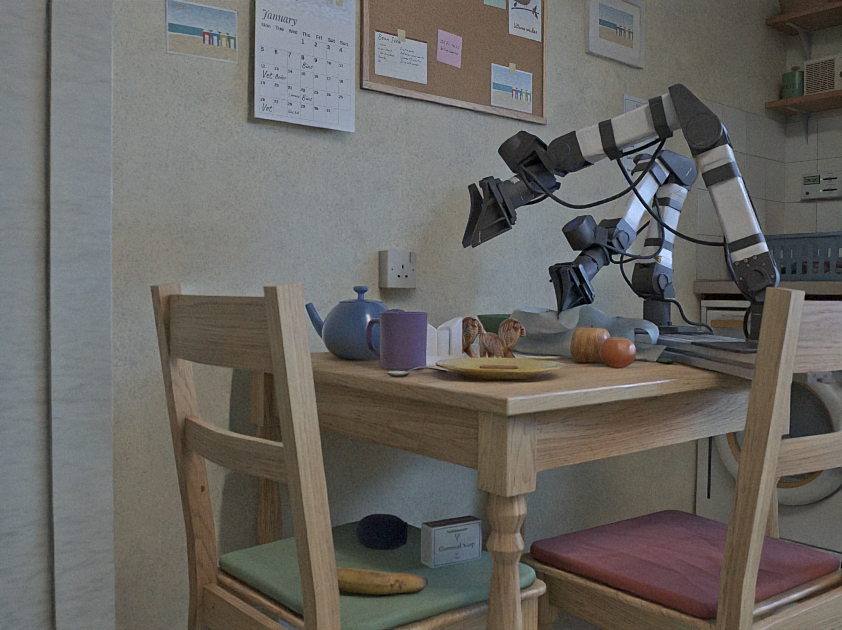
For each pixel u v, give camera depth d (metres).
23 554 0.833
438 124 1.927
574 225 1.741
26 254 0.827
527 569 1.206
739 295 2.792
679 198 1.872
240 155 1.606
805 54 2.902
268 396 1.559
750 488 1.009
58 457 0.846
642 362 1.529
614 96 2.344
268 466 0.996
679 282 2.582
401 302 1.874
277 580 1.150
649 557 1.262
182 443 1.191
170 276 1.523
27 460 0.834
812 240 2.420
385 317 1.345
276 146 1.656
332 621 0.975
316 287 1.728
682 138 2.569
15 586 0.829
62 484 0.849
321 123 1.690
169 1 1.501
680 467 2.620
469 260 2.004
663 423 1.289
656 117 1.391
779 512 2.429
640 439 1.251
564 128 2.211
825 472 2.276
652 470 2.522
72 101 0.843
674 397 1.306
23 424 0.830
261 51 1.597
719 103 2.696
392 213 1.849
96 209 0.863
